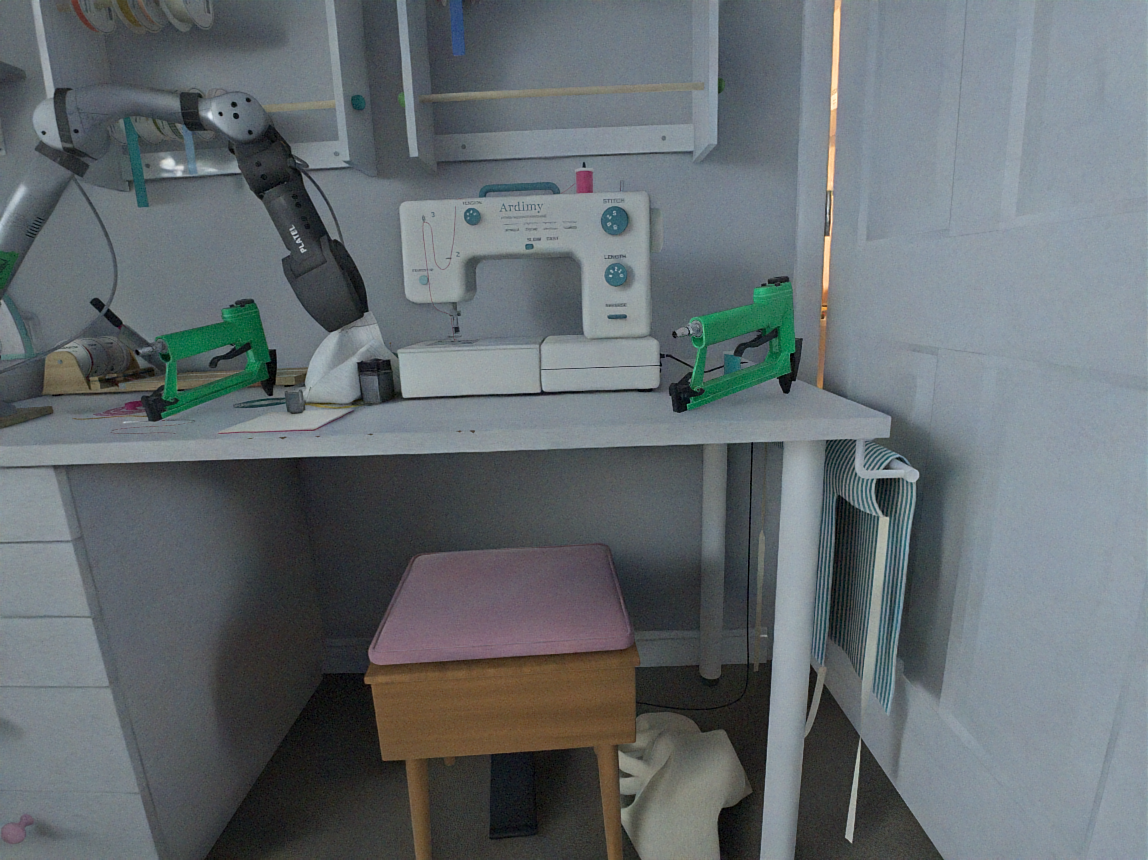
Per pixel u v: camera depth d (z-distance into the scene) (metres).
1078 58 0.596
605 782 0.848
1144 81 0.527
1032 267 0.674
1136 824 0.559
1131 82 0.540
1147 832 0.547
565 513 1.334
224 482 1.030
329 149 1.150
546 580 0.920
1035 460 0.686
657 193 1.176
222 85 1.137
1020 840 0.717
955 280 0.811
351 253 1.209
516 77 1.130
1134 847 0.561
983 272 0.755
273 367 0.940
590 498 1.325
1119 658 0.587
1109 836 0.590
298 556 1.290
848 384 1.138
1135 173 0.546
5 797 0.805
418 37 1.048
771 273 1.208
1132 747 0.564
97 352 1.121
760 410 0.701
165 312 1.241
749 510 1.235
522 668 0.769
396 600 0.895
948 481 0.846
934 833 0.899
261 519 1.146
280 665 1.193
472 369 0.845
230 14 1.108
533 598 0.857
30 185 0.750
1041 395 0.676
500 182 1.174
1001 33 0.697
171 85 1.138
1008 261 0.711
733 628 1.394
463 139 1.144
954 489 0.834
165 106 0.775
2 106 1.148
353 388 0.843
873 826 0.955
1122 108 0.552
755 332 1.236
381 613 1.398
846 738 1.152
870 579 0.823
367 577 1.377
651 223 0.859
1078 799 0.637
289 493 1.261
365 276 1.219
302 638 1.291
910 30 0.882
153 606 0.844
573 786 1.067
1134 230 0.545
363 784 1.086
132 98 0.763
